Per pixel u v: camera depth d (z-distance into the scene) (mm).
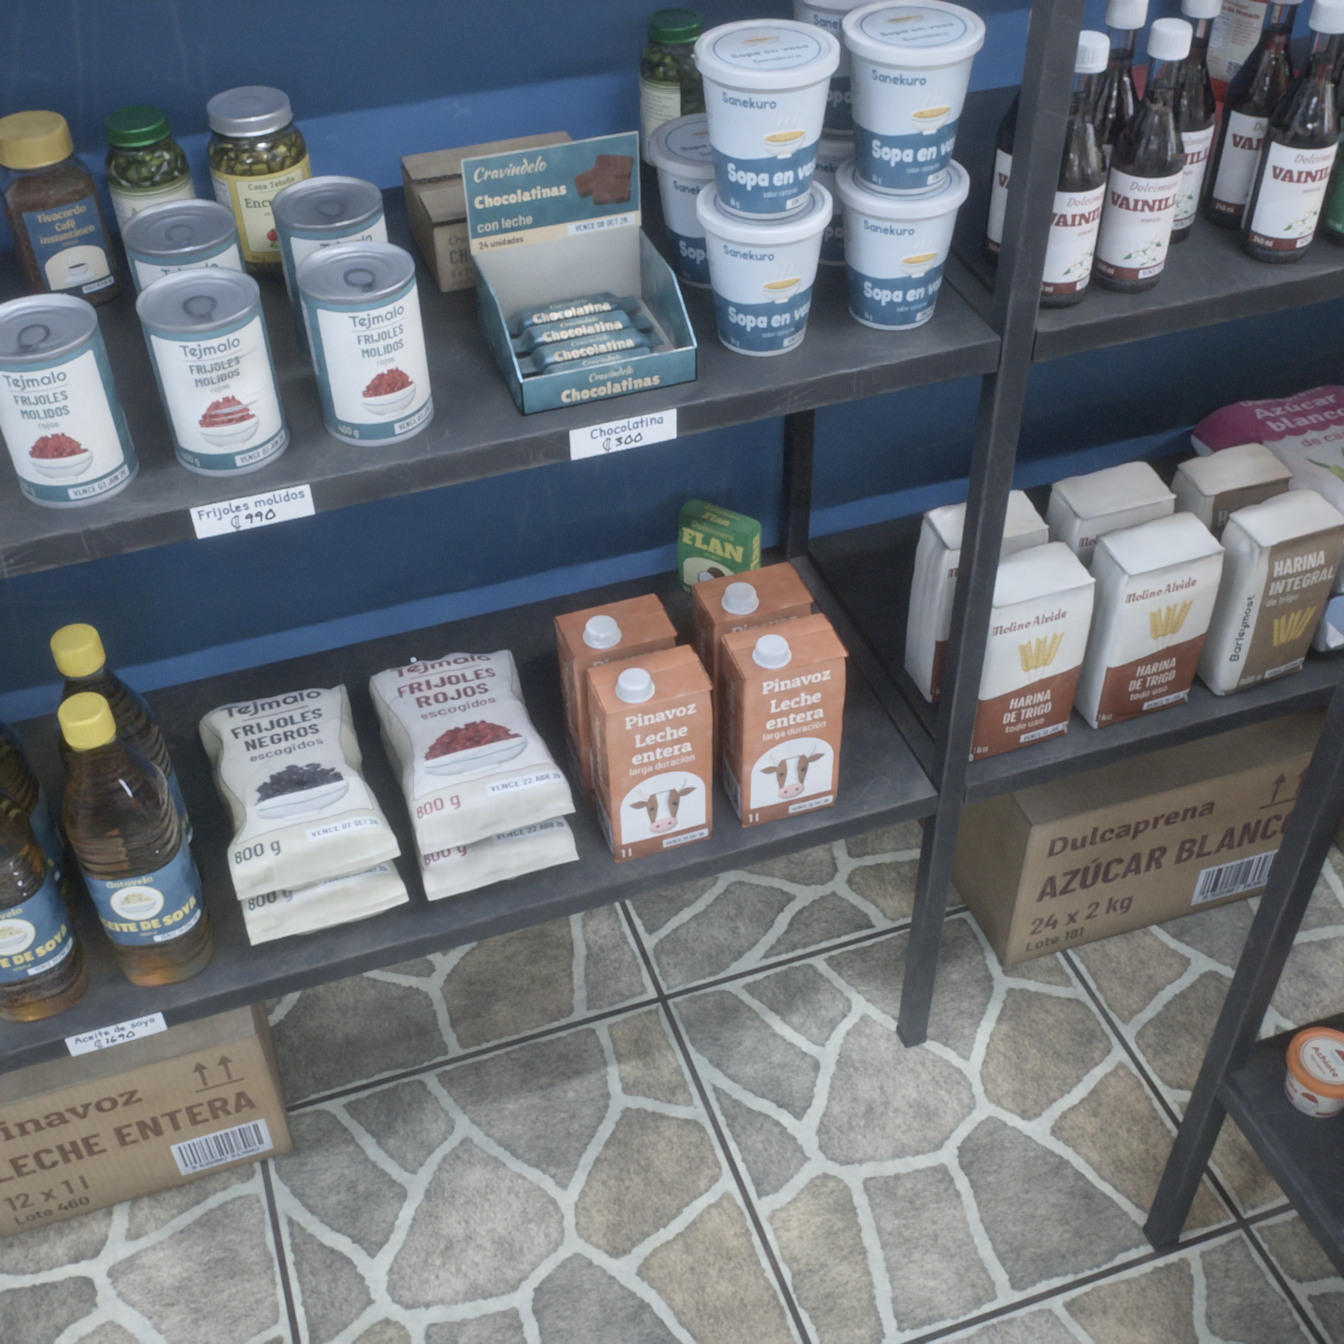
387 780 1505
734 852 1438
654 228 1292
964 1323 1529
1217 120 1417
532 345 1139
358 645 1646
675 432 1117
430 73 1323
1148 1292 1550
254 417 1032
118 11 1214
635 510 1688
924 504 1822
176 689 1601
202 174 1313
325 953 1359
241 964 1351
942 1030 1772
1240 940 1857
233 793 1343
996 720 1480
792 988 1815
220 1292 1561
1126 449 1874
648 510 1694
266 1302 1553
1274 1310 1535
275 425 1052
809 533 1791
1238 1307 1538
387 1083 1731
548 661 1624
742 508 1735
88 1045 1314
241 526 1048
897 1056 1748
